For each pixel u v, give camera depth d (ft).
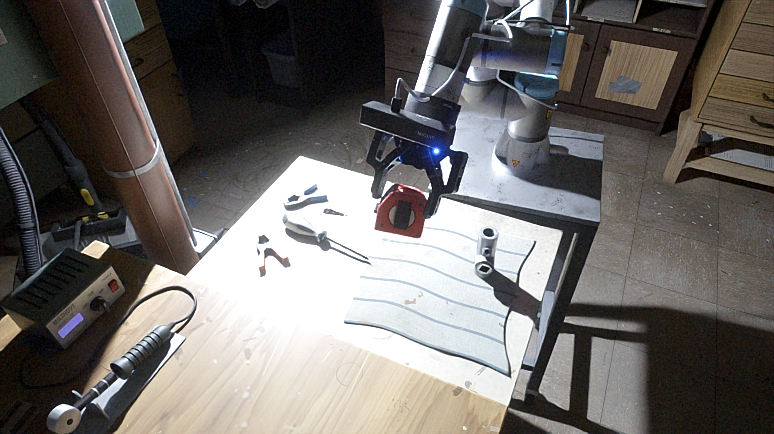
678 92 8.883
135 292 2.969
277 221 3.463
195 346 2.712
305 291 3.046
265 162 8.073
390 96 7.907
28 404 2.476
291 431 2.388
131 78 2.870
